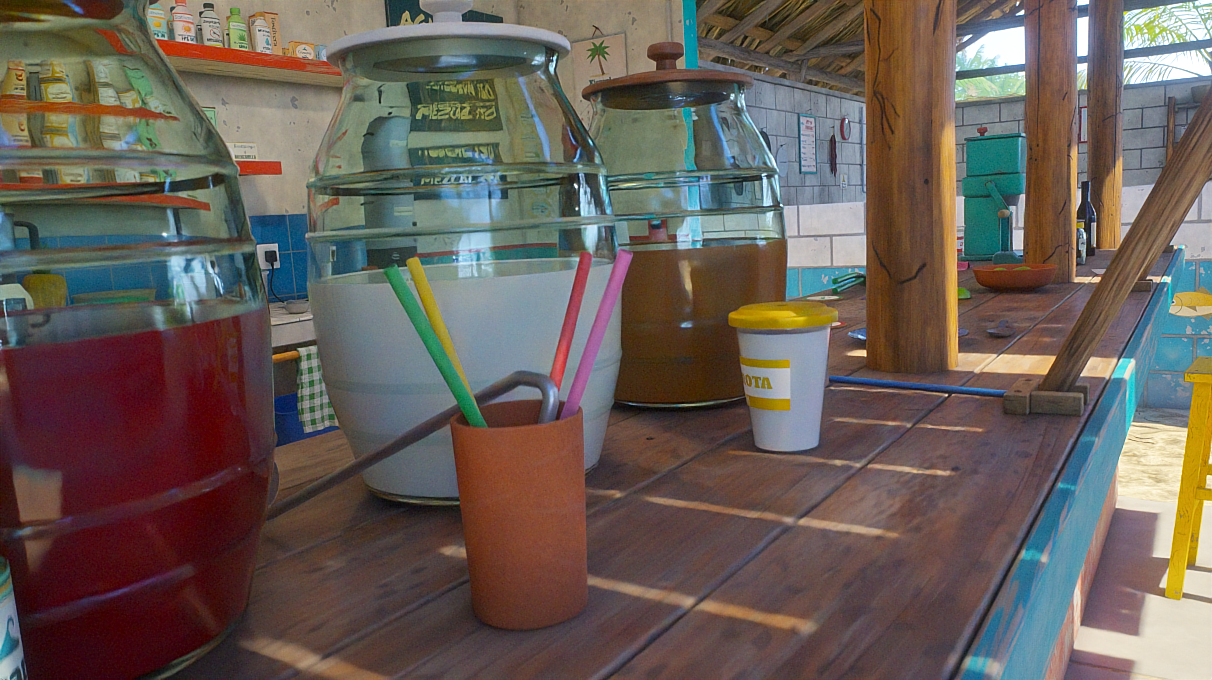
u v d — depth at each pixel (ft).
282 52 10.088
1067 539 1.985
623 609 1.631
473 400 1.643
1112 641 7.343
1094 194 9.988
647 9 12.568
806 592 1.657
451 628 1.596
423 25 2.066
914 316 3.609
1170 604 7.925
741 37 24.874
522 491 1.521
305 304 8.729
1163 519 9.928
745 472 2.426
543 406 1.617
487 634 1.564
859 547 1.856
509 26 2.123
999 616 1.518
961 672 1.350
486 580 1.571
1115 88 9.747
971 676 1.335
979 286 6.859
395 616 1.666
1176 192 2.636
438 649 1.520
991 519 1.970
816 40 27.123
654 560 1.851
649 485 2.361
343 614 1.680
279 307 9.422
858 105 30.413
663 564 1.828
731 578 1.742
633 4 12.675
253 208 10.073
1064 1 6.452
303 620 1.665
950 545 1.838
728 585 1.708
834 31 26.812
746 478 2.372
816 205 17.429
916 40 3.447
